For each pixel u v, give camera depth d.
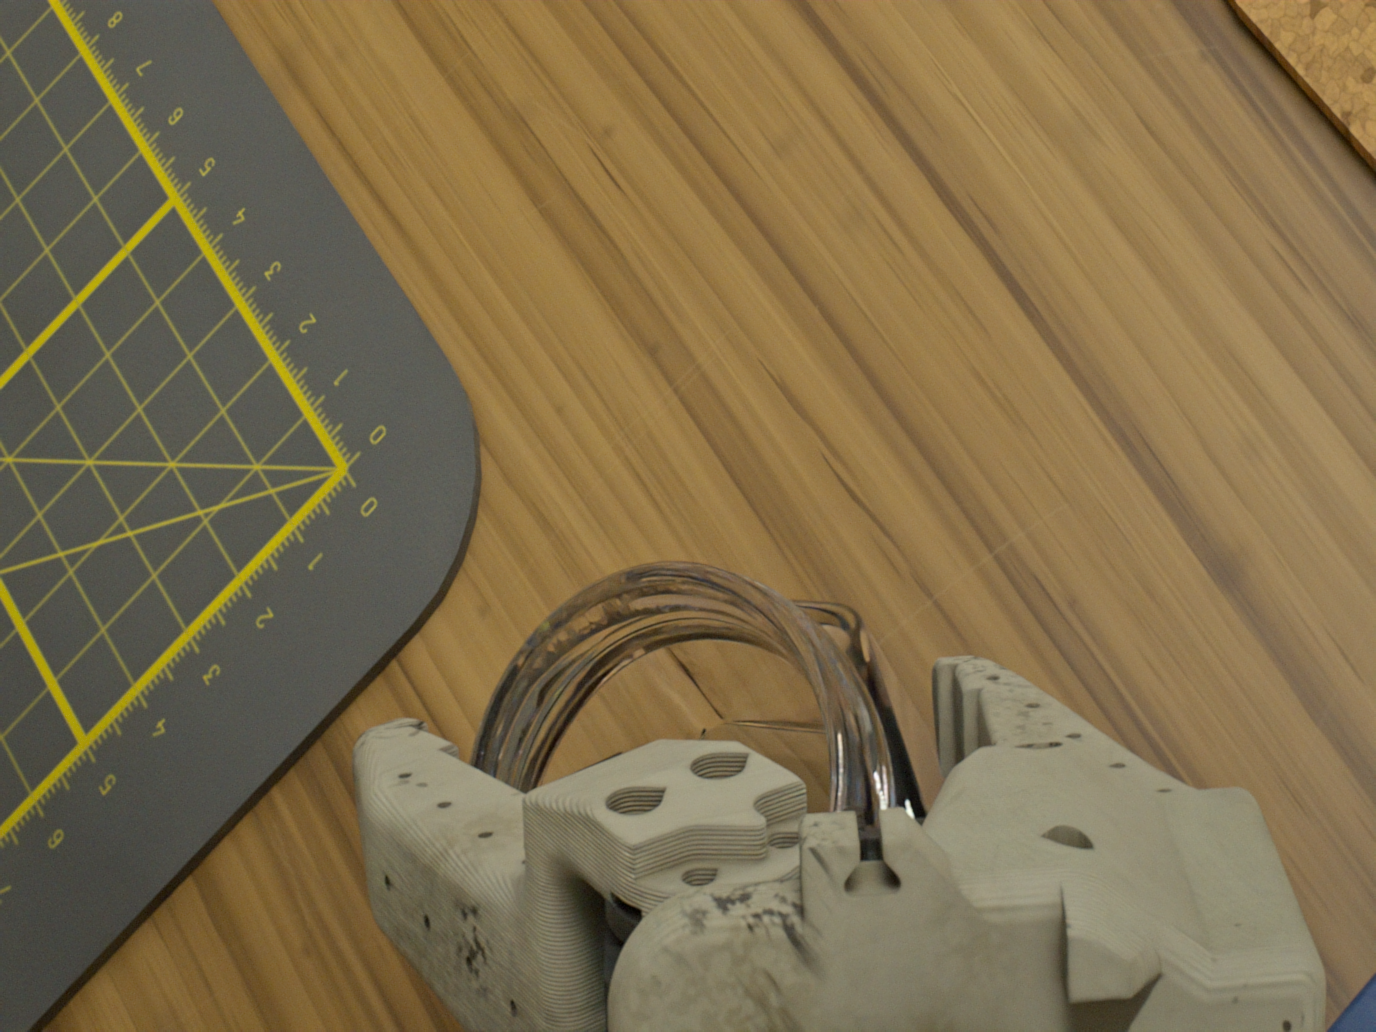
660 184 0.438
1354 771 0.377
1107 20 0.428
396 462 0.430
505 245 0.441
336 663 0.420
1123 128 0.420
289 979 0.407
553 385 0.430
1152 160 0.417
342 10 0.466
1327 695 0.382
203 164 0.459
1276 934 0.266
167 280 0.452
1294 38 0.414
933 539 0.405
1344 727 0.379
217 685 0.424
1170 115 0.419
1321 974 0.263
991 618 0.399
